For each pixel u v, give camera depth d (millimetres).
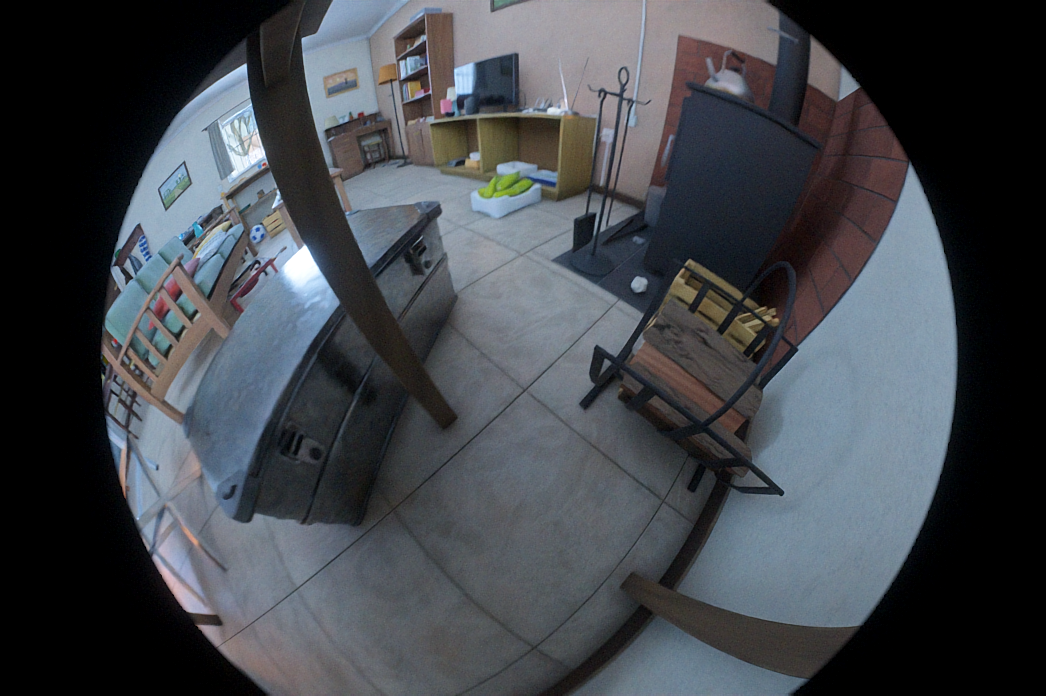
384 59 1374
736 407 386
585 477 512
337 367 361
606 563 397
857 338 190
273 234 1535
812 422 258
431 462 524
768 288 838
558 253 1007
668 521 439
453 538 427
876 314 137
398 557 387
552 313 797
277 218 1625
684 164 558
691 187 597
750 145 357
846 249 245
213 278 532
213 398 212
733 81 249
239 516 130
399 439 550
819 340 330
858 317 194
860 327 184
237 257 902
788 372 429
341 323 342
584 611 333
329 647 180
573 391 638
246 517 140
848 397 181
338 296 210
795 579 98
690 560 332
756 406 365
